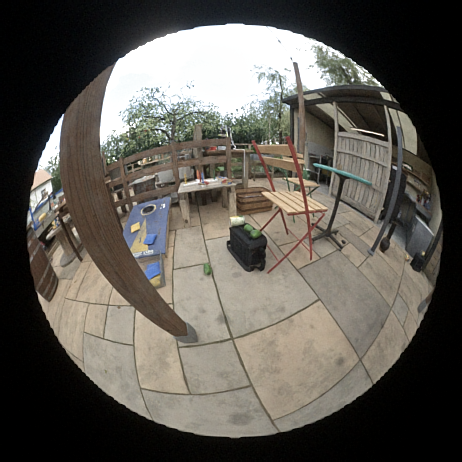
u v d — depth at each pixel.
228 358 0.434
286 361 0.388
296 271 0.903
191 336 0.445
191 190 1.216
